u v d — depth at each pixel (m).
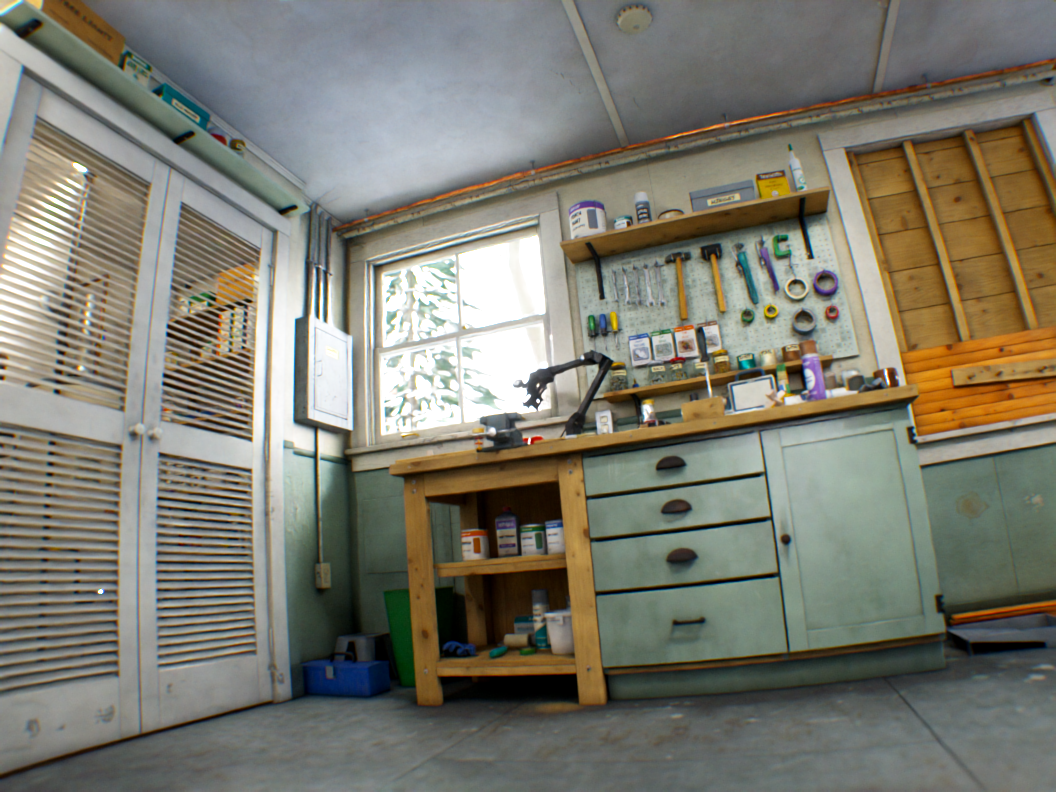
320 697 2.473
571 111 2.815
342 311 3.482
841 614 1.897
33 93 1.748
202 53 2.199
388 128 2.806
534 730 1.806
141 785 1.335
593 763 1.442
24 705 1.465
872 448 1.978
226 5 2.006
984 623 2.105
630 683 2.120
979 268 2.559
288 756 1.608
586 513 2.235
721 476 2.115
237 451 2.463
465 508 2.905
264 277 2.785
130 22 1.996
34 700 1.492
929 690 1.607
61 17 1.739
